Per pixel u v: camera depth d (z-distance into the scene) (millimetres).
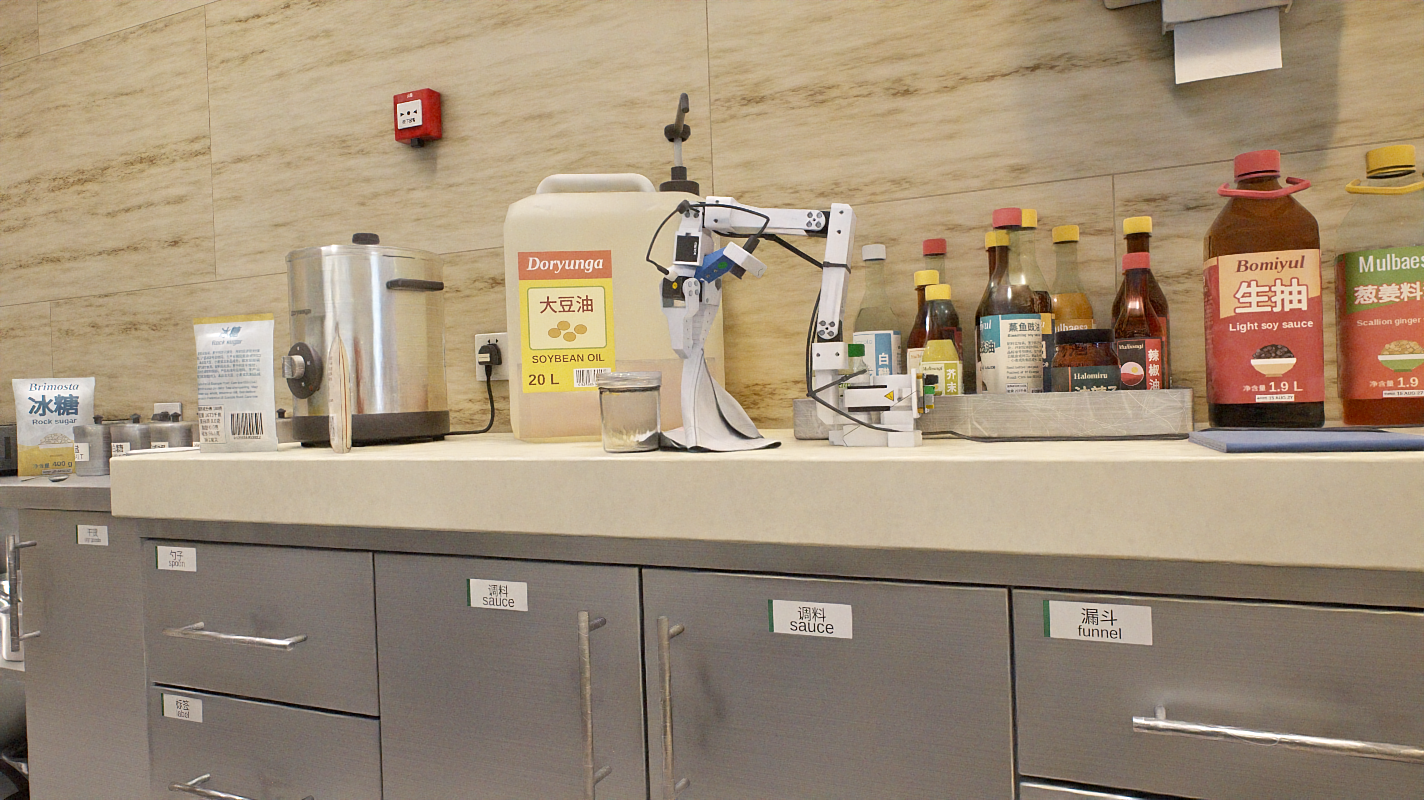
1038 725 797
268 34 1905
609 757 981
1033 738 799
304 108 1867
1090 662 778
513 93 1650
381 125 1782
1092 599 776
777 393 1452
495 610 1040
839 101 1399
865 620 859
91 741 1551
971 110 1317
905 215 1361
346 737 1141
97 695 1542
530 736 1023
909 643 842
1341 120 1133
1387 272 978
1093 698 778
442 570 1070
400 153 1764
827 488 846
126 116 2101
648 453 973
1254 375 977
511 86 1652
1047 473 765
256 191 1931
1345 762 704
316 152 1856
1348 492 678
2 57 2295
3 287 2317
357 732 1133
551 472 973
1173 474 726
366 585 1121
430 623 1080
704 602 929
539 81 1626
